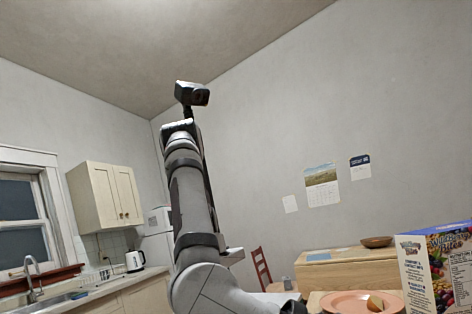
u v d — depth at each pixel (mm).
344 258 1745
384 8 1780
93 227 1981
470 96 1617
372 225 2034
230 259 643
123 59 2067
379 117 1896
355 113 1976
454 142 1692
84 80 2219
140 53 2040
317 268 1807
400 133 1842
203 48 2134
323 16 1990
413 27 1713
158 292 2108
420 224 1863
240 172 2614
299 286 1904
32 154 1867
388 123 1871
